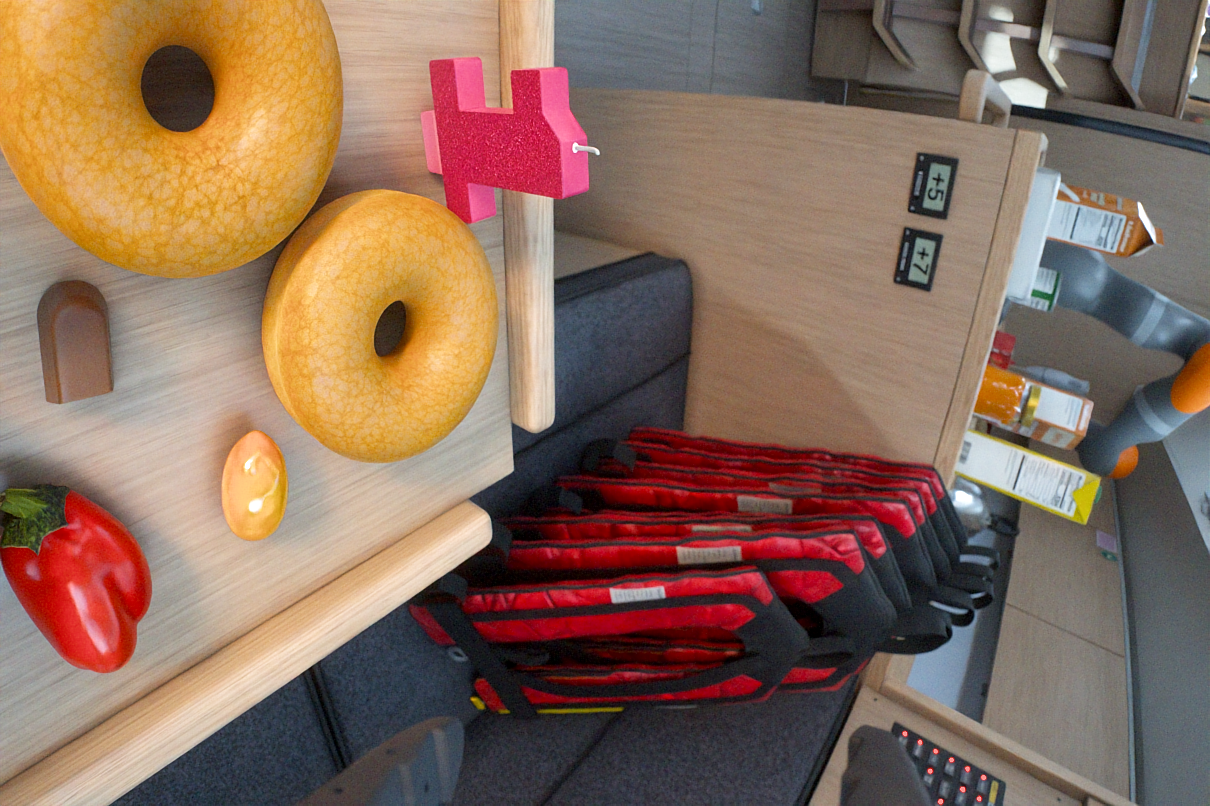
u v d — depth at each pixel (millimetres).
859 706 990
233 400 191
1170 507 1555
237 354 188
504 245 277
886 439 871
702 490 711
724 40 1623
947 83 2004
